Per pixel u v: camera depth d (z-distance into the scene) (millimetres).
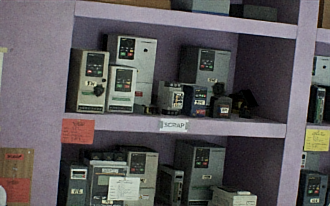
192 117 3475
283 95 3637
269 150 3713
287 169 3631
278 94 3673
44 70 3122
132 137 3854
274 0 3740
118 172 3363
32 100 3117
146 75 3608
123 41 3544
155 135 3901
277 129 3582
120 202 3383
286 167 3627
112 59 3577
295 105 3606
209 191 3819
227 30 3422
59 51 3137
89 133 3225
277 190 3635
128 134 3844
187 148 3806
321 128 3679
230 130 3486
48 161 3173
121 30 3766
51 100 3148
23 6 3057
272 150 3691
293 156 3635
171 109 3450
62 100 3167
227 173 4038
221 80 3759
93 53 3190
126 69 3324
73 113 3193
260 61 3823
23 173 3116
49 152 3170
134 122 3302
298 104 3612
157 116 3376
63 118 3174
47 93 3138
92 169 3318
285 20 3651
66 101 3326
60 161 3312
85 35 3699
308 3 3571
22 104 3103
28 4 3064
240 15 3532
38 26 3091
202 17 3368
